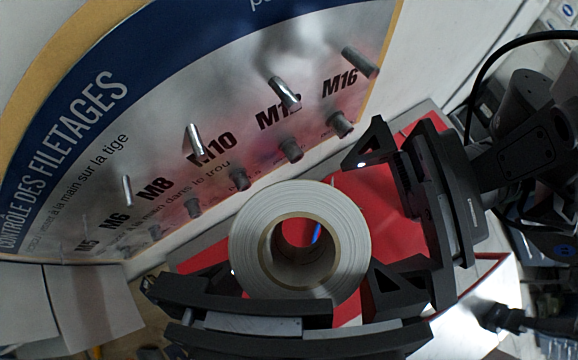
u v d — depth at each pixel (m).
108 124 0.089
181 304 0.067
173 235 0.391
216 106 0.140
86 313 0.173
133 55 0.069
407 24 0.194
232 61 0.113
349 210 0.108
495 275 0.457
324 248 0.149
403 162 0.153
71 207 0.107
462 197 0.099
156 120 0.115
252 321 0.063
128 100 0.088
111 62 0.063
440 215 0.099
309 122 0.244
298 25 0.111
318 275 0.112
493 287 0.444
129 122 0.100
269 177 0.422
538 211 0.072
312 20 0.112
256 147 0.227
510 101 0.069
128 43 0.062
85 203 0.118
